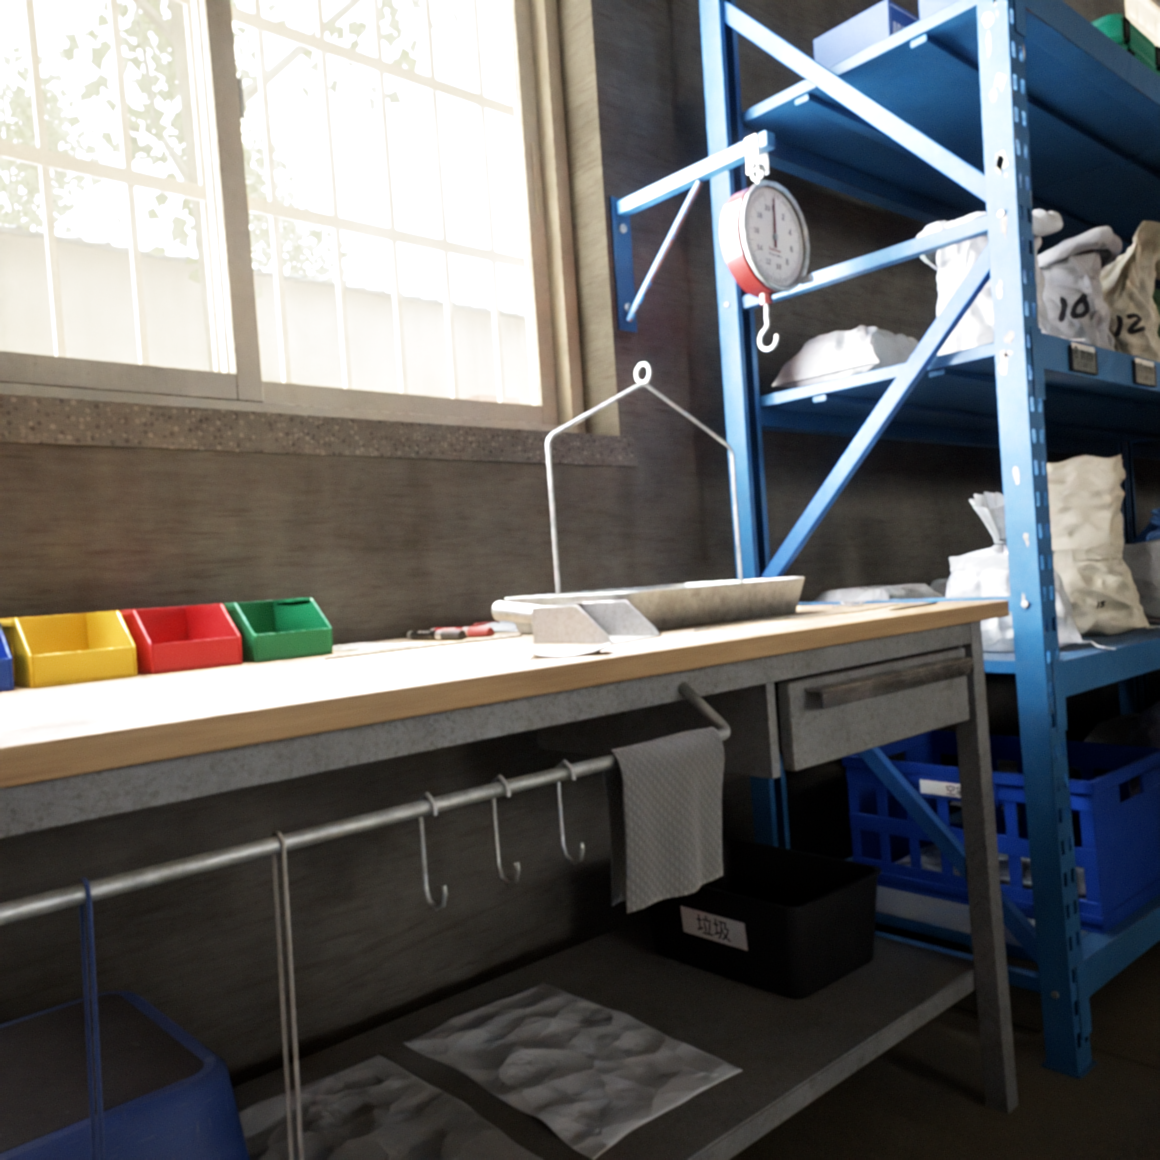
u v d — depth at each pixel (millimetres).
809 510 1884
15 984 1211
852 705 1251
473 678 825
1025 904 1792
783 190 1701
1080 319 1912
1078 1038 1609
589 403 1996
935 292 2799
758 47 2289
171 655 1138
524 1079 1253
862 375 1831
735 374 1977
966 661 1399
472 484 1694
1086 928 1722
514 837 1722
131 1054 915
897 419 2331
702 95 2148
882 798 1999
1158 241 2110
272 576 1446
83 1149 789
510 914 1710
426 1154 1105
